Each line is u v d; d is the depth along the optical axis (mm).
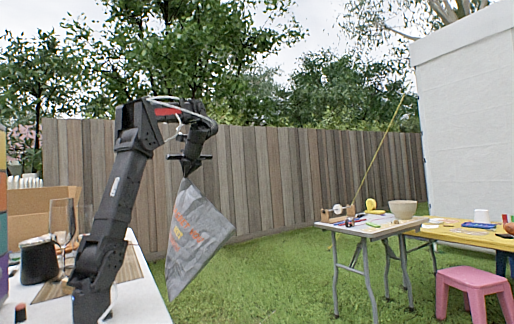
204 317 1765
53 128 2619
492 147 2270
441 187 2633
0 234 532
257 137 3832
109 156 2859
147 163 3050
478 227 1716
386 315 1616
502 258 1870
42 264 670
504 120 2195
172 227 889
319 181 4399
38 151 4016
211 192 3404
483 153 2326
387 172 5355
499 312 1559
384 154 5364
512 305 1368
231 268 2679
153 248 3007
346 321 1601
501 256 1875
